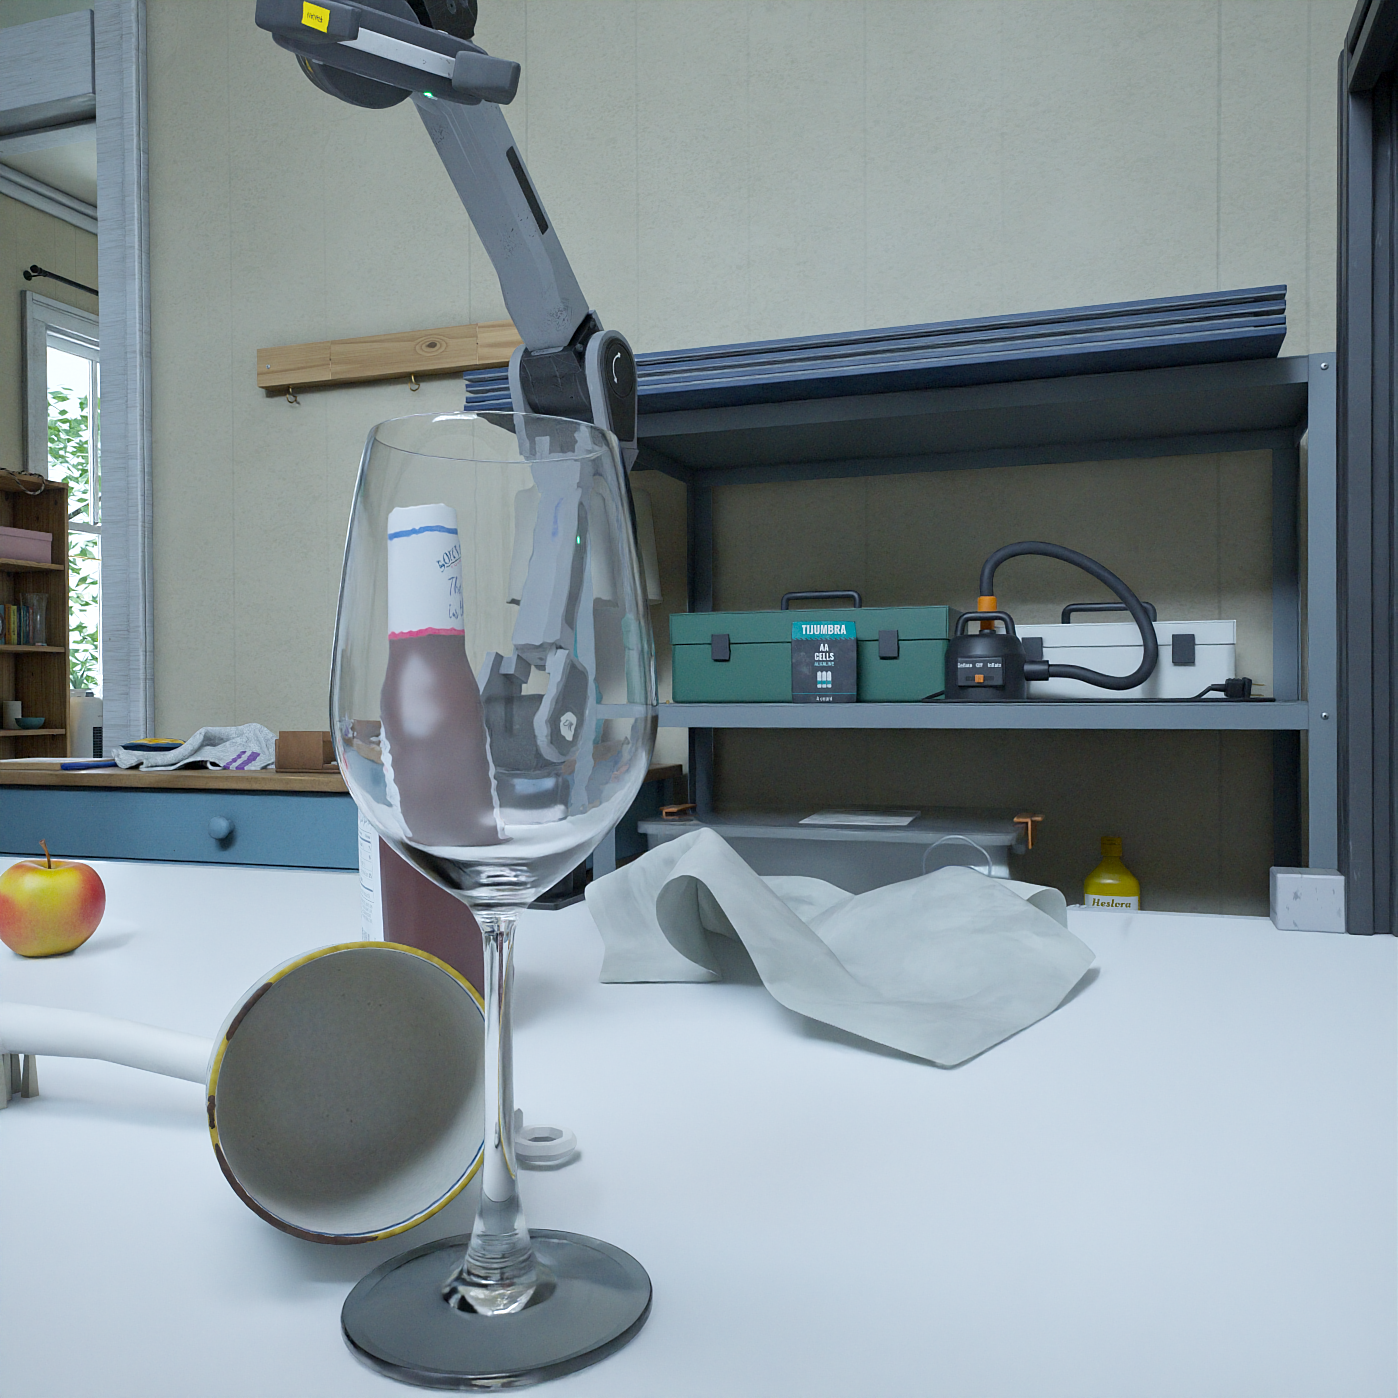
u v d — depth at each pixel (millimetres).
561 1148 398
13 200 5470
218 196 2374
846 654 1663
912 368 1416
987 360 1388
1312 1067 503
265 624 2344
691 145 2055
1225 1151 411
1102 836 1785
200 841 1828
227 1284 322
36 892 714
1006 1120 441
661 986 646
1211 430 1743
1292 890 789
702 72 2048
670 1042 541
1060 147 1860
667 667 2074
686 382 1512
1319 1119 442
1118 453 1805
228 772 1866
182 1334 297
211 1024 577
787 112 2000
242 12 2353
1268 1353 286
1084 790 1852
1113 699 1443
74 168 5415
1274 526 1740
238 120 2358
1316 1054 521
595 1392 271
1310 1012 589
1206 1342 291
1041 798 1873
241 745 2043
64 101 2496
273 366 2292
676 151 2064
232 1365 283
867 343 1438
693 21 2053
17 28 2521
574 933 791
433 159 2218
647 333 2083
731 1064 509
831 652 1663
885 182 1947
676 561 2067
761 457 1916
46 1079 496
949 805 1919
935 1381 274
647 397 1541
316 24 584
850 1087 478
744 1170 396
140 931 809
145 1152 416
